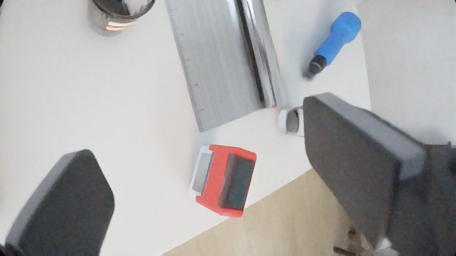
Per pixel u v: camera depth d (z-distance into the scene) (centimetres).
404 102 144.9
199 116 24.7
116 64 19.8
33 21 15.5
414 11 123.0
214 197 20.2
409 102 142.2
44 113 16.5
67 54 17.4
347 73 43.1
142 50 21.1
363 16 151.3
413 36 128.8
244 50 28.0
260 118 29.9
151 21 21.5
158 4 21.8
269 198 136.8
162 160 22.5
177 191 23.4
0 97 14.3
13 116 15.0
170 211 23.0
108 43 19.3
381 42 146.9
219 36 25.9
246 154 20.4
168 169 22.9
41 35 16.0
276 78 27.7
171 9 22.5
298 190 152.7
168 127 22.8
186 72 23.7
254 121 29.3
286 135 32.8
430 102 130.7
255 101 29.2
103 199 6.5
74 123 17.9
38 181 16.2
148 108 21.6
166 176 22.8
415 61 132.3
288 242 148.7
